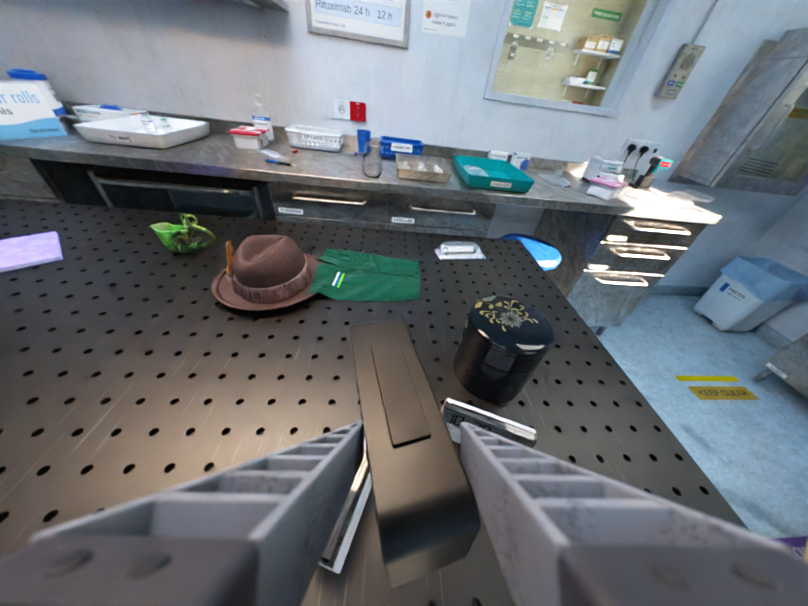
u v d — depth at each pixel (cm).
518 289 82.2
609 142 158.5
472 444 10.7
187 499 5.8
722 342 196.7
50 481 34.7
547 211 177.3
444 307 71.4
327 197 110.1
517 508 6.0
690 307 229.1
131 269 68.7
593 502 5.8
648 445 47.9
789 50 129.3
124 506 5.4
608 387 57.0
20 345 48.9
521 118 147.9
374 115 142.7
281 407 45.6
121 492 34.7
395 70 131.5
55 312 55.6
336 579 30.9
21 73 111.3
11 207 85.2
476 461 10.0
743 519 108.5
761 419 147.6
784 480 122.8
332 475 8.2
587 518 5.6
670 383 160.2
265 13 116.6
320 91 134.8
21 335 50.5
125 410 42.4
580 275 145.4
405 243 97.0
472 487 10.7
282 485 7.0
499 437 10.8
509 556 6.5
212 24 117.7
